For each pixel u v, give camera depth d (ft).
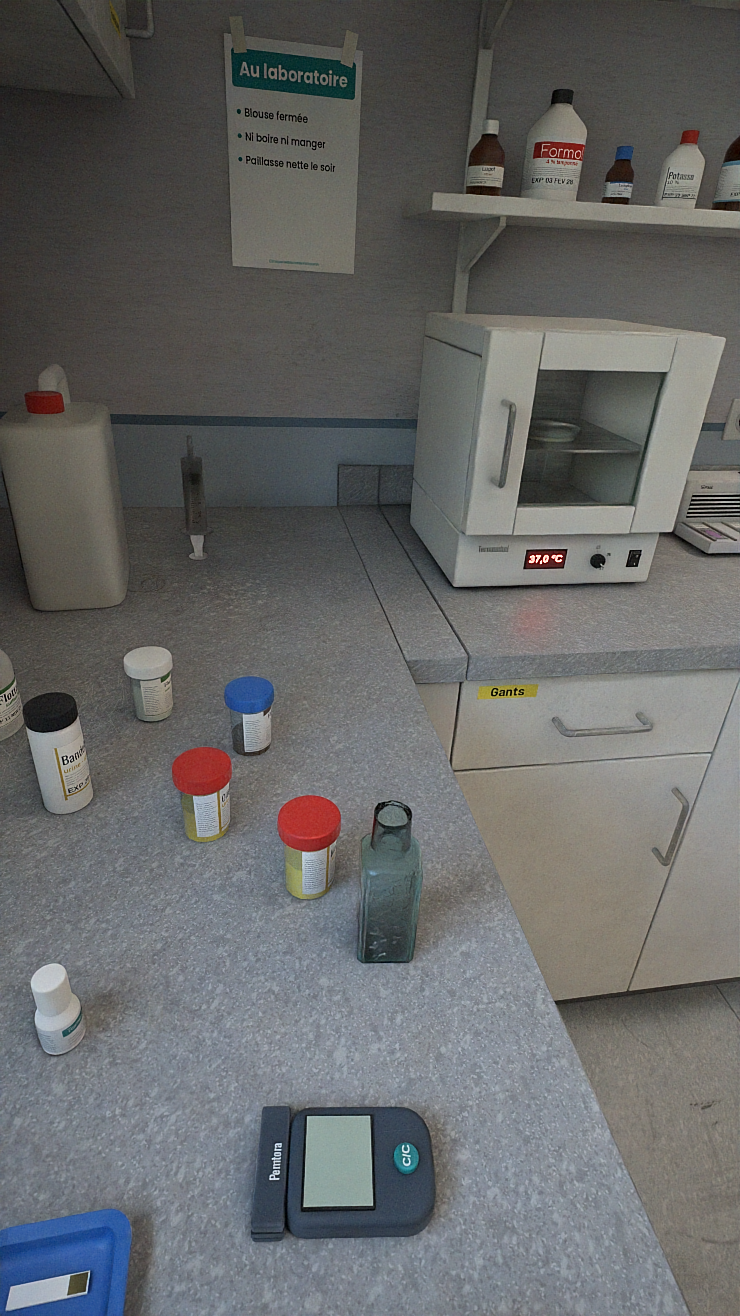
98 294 3.824
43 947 1.562
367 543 3.968
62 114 3.438
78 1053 1.360
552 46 3.639
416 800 2.049
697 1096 4.226
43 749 1.818
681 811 3.463
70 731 1.831
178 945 1.580
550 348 2.819
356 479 4.512
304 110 3.581
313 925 1.644
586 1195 1.193
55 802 1.906
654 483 3.197
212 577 3.434
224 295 3.928
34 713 1.788
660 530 3.324
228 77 3.468
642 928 4.075
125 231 3.707
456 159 3.804
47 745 1.811
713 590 3.583
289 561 3.669
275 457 4.415
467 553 3.310
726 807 3.673
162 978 1.507
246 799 2.019
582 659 2.947
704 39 3.741
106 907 1.664
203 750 1.853
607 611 3.295
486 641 2.966
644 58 3.734
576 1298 1.075
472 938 1.633
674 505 3.271
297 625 3.017
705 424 4.810
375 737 2.317
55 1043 1.333
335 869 1.800
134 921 1.632
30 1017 1.420
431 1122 1.279
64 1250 1.087
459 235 3.957
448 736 3.114
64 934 1.594
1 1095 1.289
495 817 3.418
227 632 2.929
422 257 4.005
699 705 3.281
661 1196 3.763
